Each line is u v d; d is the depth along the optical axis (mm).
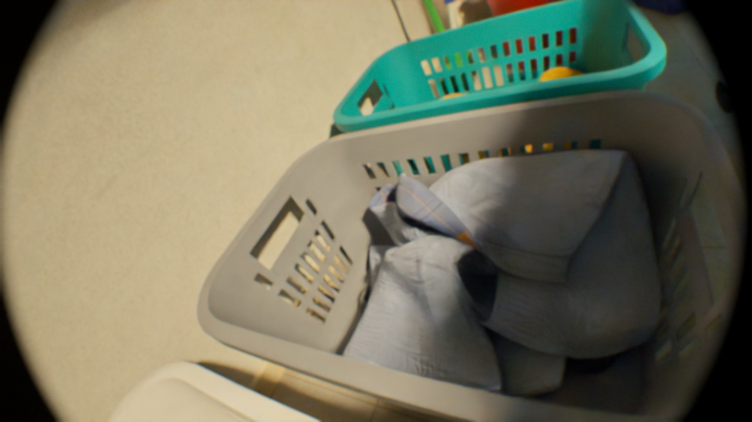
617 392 341
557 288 365
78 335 313
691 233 266
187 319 426
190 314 430
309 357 261
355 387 232
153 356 383
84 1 310
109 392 333
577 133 376
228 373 475
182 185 427
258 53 537
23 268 270
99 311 334
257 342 295
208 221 459
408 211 399
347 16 762
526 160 379
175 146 418
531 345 342
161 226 401
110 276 347
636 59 777
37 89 279
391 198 557
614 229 377
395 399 214
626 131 346
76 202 319
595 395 350
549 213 341
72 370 302
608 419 154
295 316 495
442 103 477
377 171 544
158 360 388
